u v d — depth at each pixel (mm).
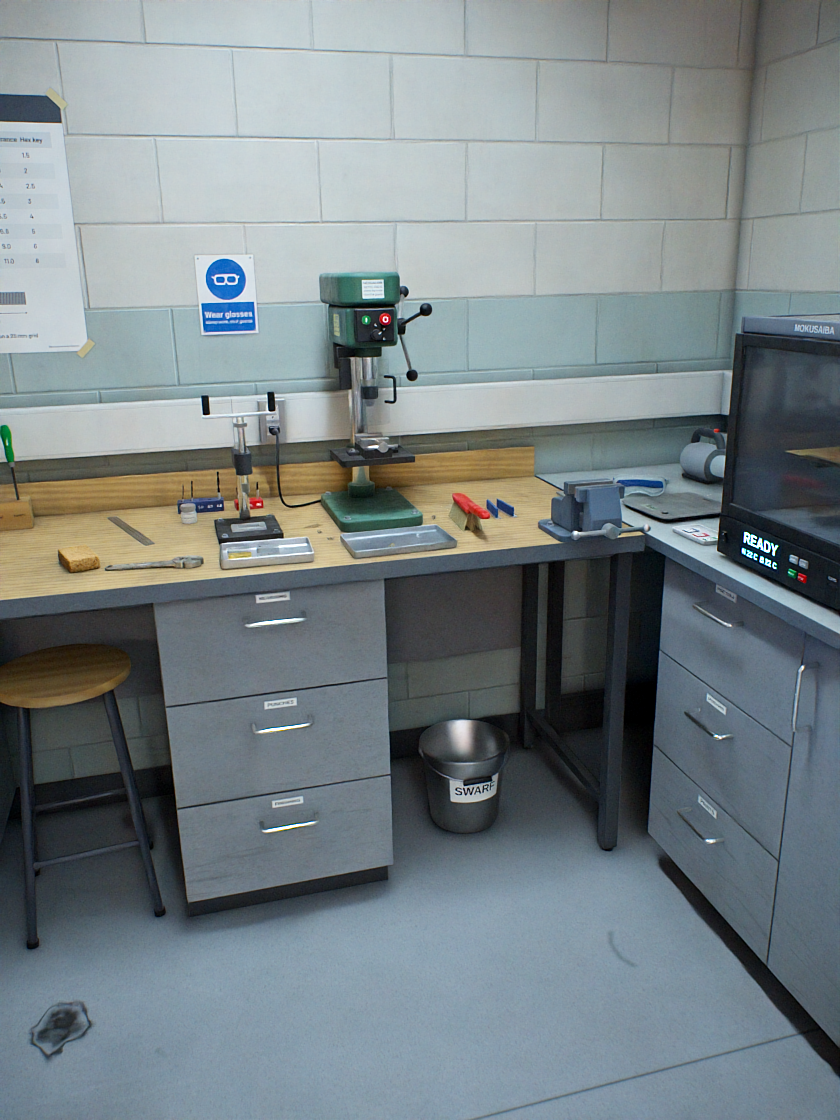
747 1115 1677
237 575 1900
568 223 2583
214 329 2409
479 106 2429
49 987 2016
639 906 2231
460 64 2386
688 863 2165
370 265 2472
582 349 2703
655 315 2734
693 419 2868
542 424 2686
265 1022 1909
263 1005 1953
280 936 2156
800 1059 1792
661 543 2077
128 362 2379
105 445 2375
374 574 1978
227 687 1996
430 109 2398
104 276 2306
